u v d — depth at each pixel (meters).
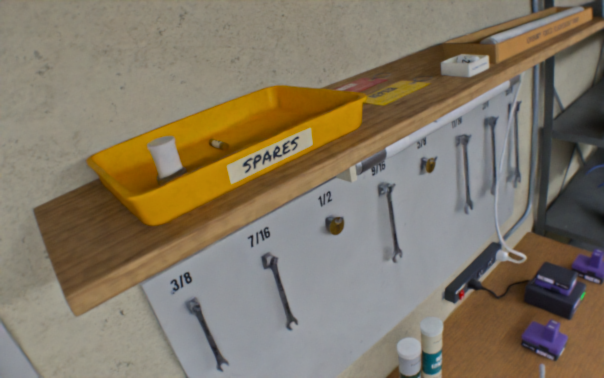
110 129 0.541
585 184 1.796
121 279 0.332
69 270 0.341
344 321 0.940
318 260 0.835
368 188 0.880
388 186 0.879
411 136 0.712
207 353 0.711
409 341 0.975
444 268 1.188
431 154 1.003
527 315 1.247
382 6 0.809
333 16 0.737
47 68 0.469
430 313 1.245
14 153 0.466
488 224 1.317
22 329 0.513
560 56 1.492
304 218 0.783
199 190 0.397
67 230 0.414
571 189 1.785
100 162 0.509
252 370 0.792
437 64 0.772
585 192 1.739
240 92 0.656
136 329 0.632
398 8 0.840
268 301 0.775
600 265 1.288
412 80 0.693
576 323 1.164
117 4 0.504
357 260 0.915
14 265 0.492
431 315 1.253
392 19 0.836
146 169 0.527
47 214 0.464
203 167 0.388
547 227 1.601
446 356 1.183
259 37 0.653
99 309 0.585
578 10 0.992
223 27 0.609
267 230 0.733
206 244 0.378
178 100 0.594
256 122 0.619
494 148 1.161
